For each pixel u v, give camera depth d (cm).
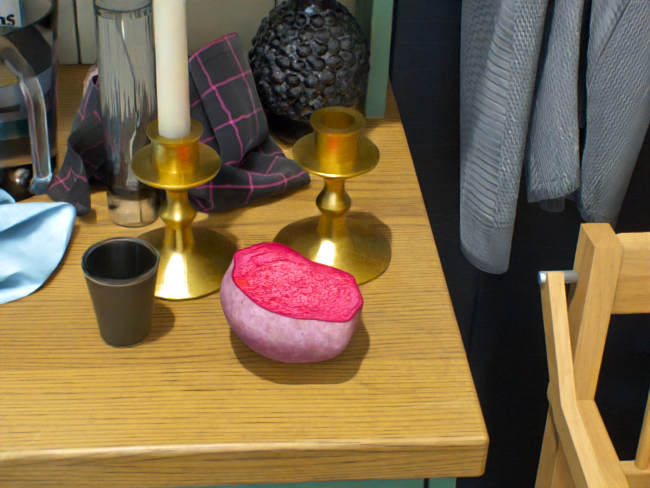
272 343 73.6
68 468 71.6
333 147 81.1
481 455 73.6
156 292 82.9
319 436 72.7
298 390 75.9
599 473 84.9
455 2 113.4
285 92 95.3
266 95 96.4
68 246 87.7
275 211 92.2
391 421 73.9
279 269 77.6
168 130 78.9
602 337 93.6
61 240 86.0
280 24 94.5
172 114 78.2
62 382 75.9
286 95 95.3
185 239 84.3
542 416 145.7
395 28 114.6
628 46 94.4
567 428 88.4
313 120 81.6
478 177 104.1
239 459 72.3
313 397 75.5
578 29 95.3
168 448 71.6
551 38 96.6
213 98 93.0
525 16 94.1
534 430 146.9
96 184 94.3
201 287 83.4
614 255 89.8
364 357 78.7
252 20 109.5
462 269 131.8
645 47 94.4
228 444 72.0
